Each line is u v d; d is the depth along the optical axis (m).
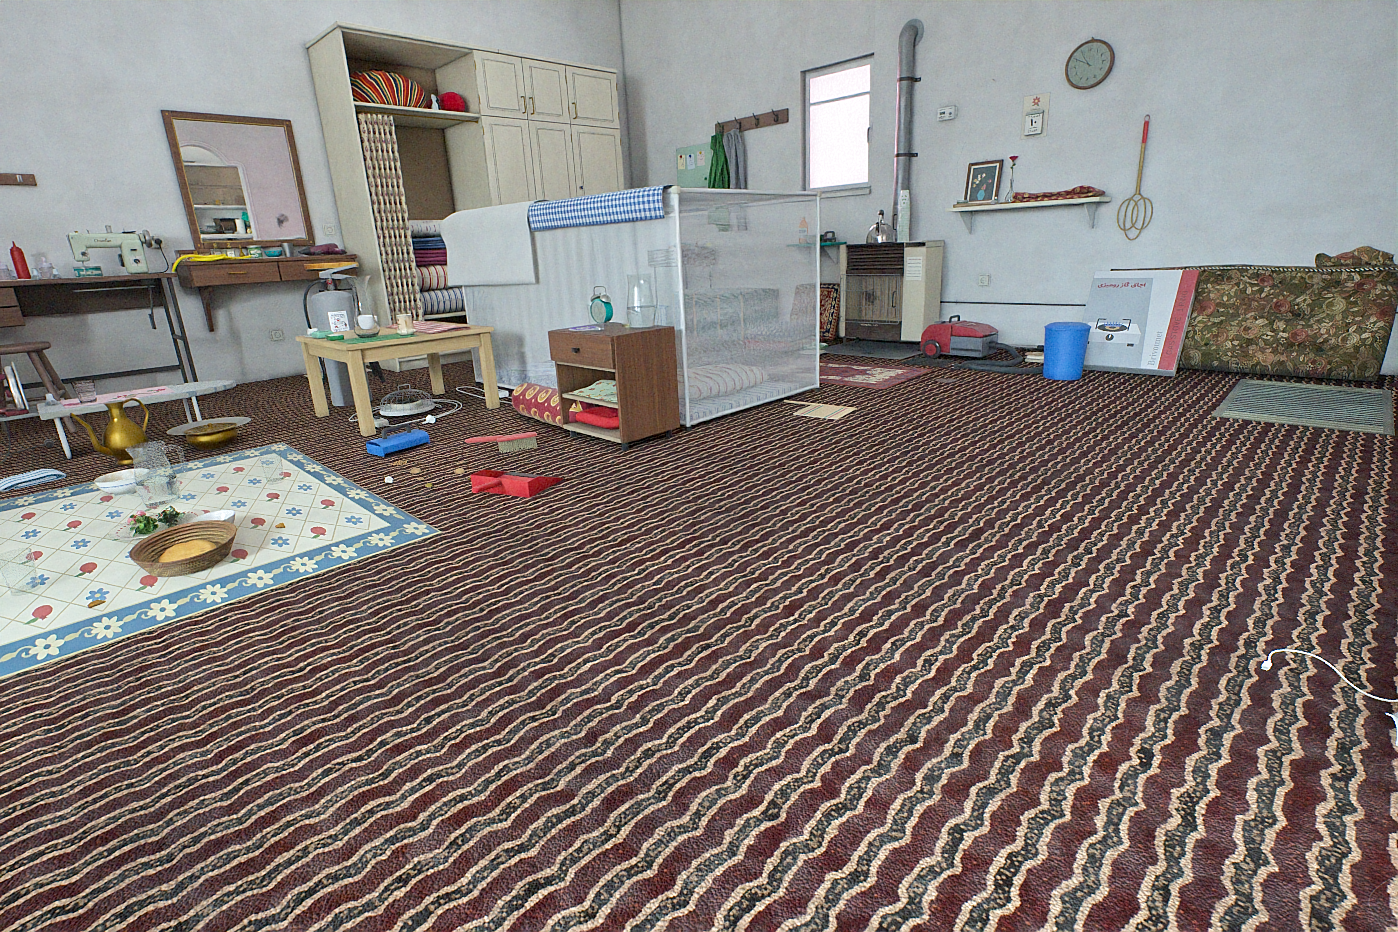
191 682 1.327
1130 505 1.939
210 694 1.286
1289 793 0.947
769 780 1.015
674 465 2.493
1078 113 3.983
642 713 1.175
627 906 0.831
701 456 2.584
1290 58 3.313
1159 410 2.902
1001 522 1.869
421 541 1.934
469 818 0.973
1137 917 0.788
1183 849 0.870
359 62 4.893
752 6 5.346
